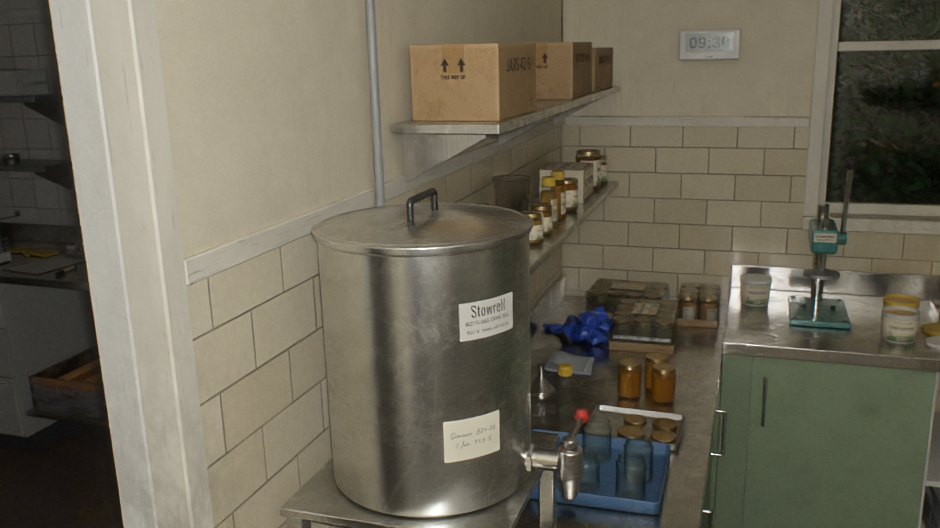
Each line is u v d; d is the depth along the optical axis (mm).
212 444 1266
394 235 1315
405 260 1268
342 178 1627
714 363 2761
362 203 1697
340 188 1621
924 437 2613
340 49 1590
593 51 2783
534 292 3105
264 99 1356
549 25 3115
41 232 4340
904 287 3125
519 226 1378
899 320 2649
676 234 3355
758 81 3129
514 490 1442
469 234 1317
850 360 2611
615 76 3285
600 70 2875
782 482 2788
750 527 2861
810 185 3153
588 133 3366
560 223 2523
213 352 1256
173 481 1216
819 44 3029
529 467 1459
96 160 1120
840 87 4064
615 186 3209
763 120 3149
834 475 2728
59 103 4125
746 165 3210
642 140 3307
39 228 4337
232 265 1284
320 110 1531
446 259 1272
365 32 1685
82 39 1080
